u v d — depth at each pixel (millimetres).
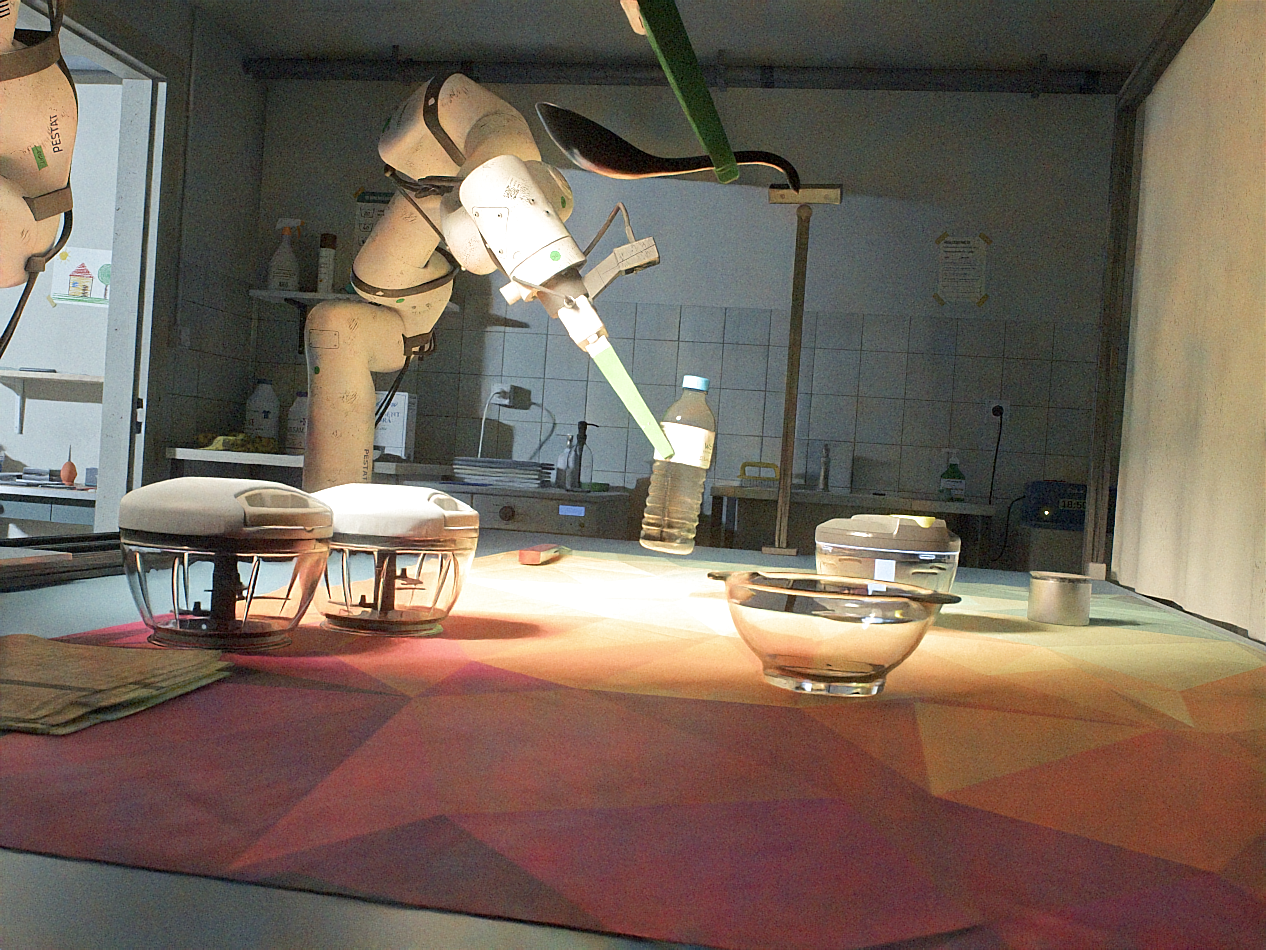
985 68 3958
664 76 3996
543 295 1217
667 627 1009
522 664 777
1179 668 972
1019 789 537
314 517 761
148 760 487
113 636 777
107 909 334
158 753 499
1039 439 3988
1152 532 1733
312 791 459
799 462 4110
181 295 3930
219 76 4069
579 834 428
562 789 486
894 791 519
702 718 645
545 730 590
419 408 4319
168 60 3754
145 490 746
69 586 1017
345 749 526
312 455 1707
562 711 638
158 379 3823
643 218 4193
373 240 1672
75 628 803
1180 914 387
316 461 1703
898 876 406
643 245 1207
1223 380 1451
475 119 1464
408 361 1801
